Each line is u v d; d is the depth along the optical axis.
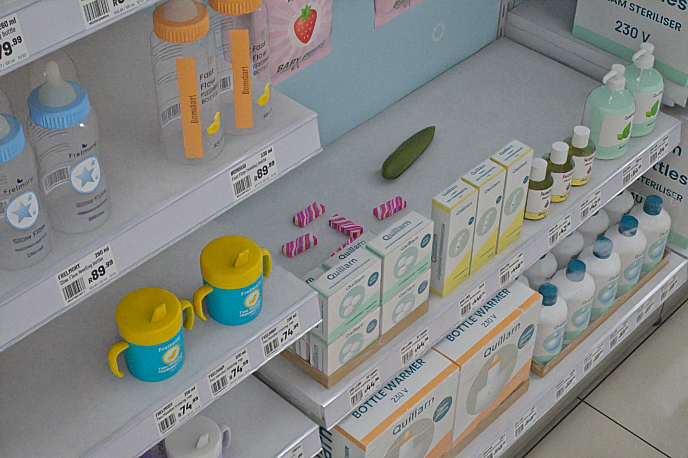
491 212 1.658
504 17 2.182
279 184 1.865
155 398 1.245
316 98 1.861
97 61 1.265
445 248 1.611
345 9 1.805
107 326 1.324
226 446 1.481
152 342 1.215
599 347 1.997
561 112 2.019
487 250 1.711
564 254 1.995
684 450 2.055
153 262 1.405
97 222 1.065
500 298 1.759
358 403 1.576
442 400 1.665
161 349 1.227
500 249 1.743
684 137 2.044
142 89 1.226
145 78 1.242
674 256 2.157
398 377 1.639
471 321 1.722
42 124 0.981
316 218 1.803
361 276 1.466
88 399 1.243
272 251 1.745
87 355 1.291
